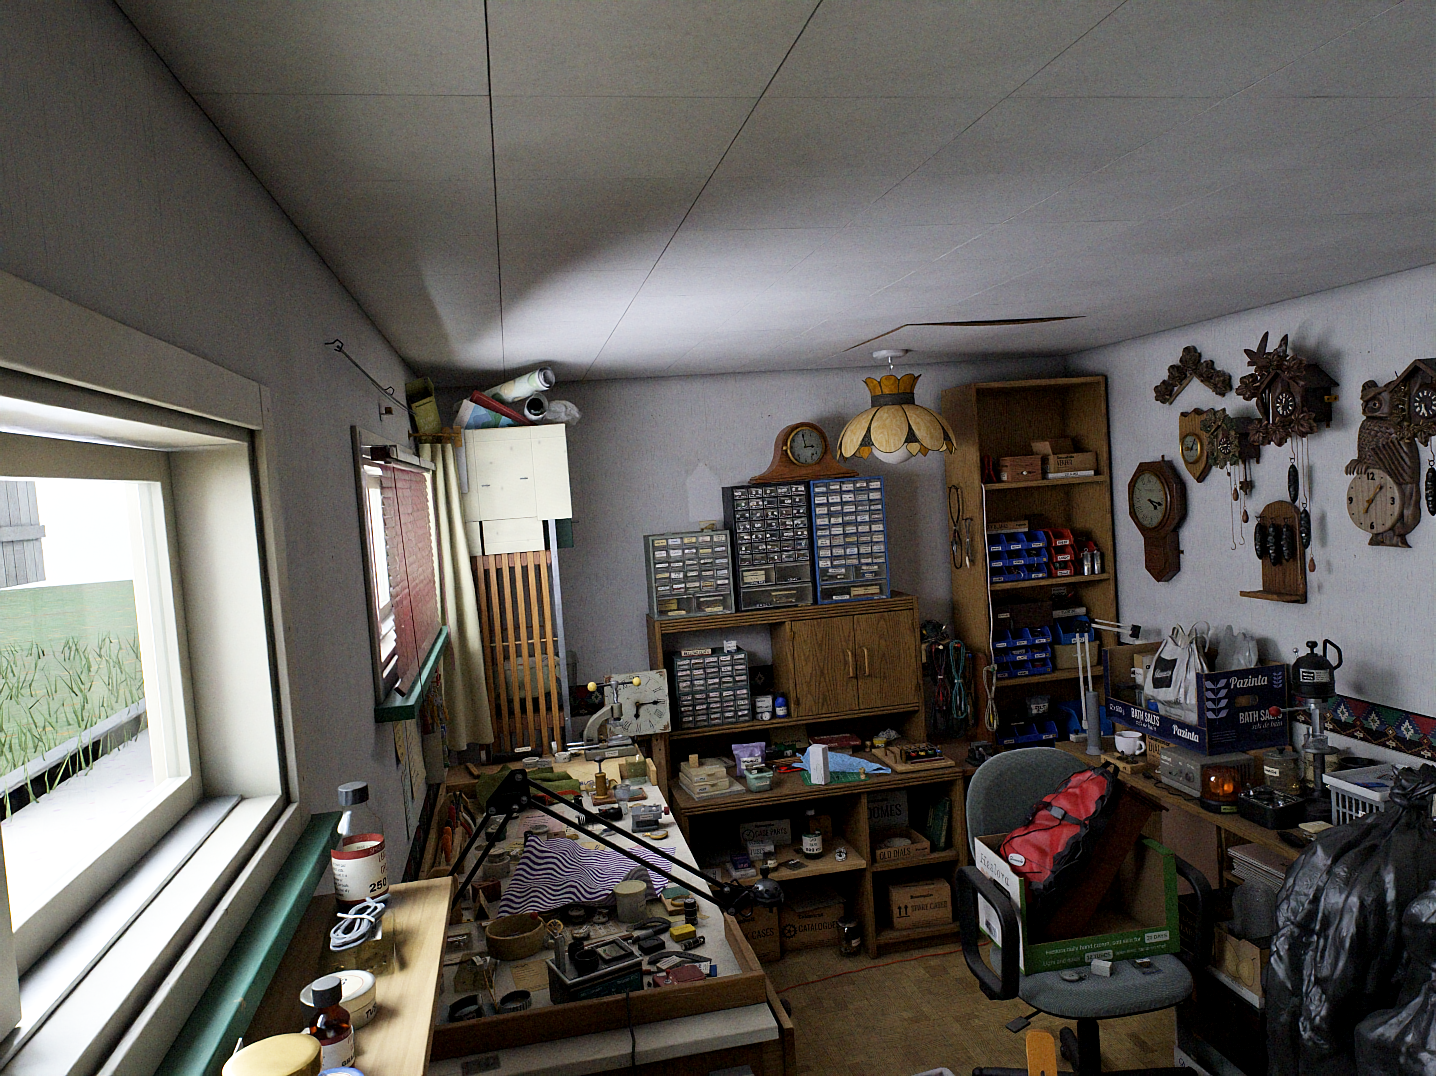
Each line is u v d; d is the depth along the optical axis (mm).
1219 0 1010
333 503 1710
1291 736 3373
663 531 4206
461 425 3376
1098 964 2632
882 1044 3255
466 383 3923
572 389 4107
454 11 917
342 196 1441
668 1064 1690
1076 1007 2531
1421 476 2817
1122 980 2596
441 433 3217
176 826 1098
